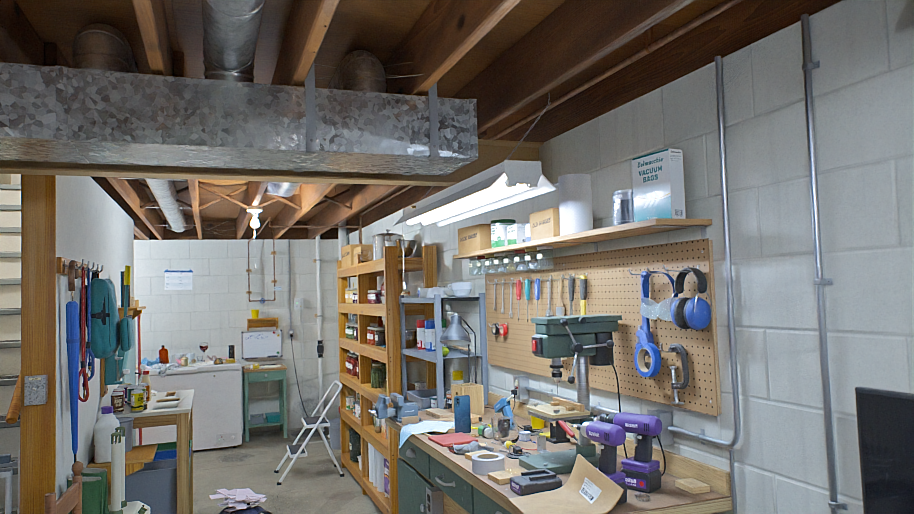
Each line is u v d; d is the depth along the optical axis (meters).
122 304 4.253
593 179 2.707
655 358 2.193
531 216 2.817
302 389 7.887
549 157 3.055
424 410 3.937
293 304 7.905
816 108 1.717
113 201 4.458
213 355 7.567
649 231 2.239
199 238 7.445
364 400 5.187
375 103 2.187
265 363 7.757
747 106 1.934
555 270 2.962
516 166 2.162
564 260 2.886
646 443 2.071
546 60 2.251
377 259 4.607
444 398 3.889
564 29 2.136
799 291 1.772
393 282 4.419
